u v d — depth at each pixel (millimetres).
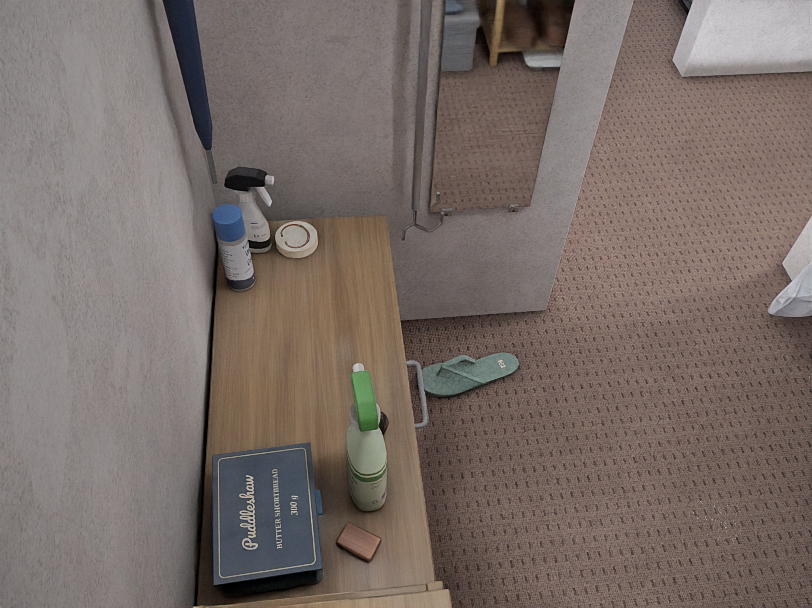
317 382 1327
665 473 1729
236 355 1358
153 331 982
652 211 2277
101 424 745
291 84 1388
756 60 2707
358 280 1478
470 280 1890
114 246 832
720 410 1840
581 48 1397
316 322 1410
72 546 646
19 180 587
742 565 1599
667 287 2086
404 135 1509
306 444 1176
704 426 1811
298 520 1098
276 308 1429
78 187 726
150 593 881
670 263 2144
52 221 651
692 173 2392
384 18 1306
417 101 1395
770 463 1753
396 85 1415
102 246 789
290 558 1062
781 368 1925
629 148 2461
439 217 1702
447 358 1914
